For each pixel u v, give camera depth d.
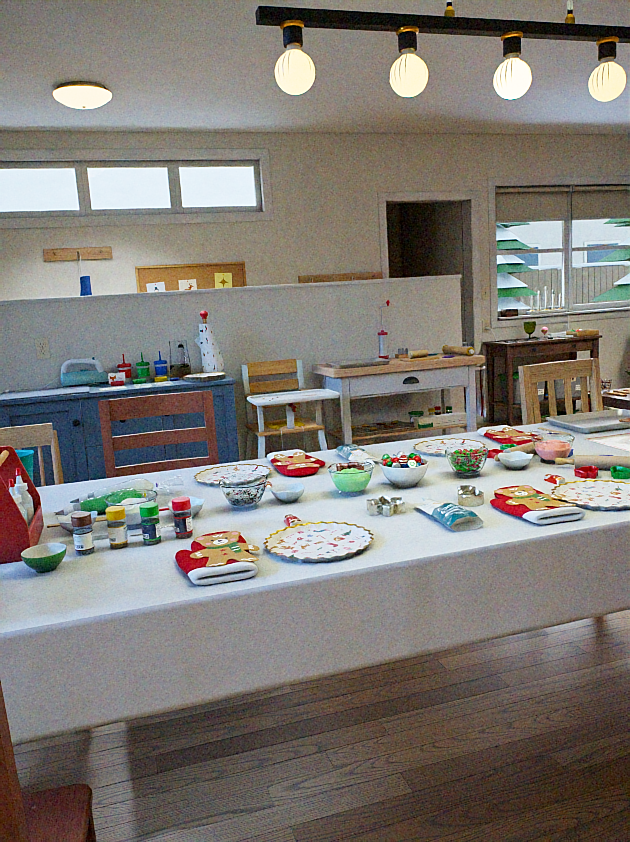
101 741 2.136
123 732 2.175
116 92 4.479
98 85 4.278
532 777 1.863
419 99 5.090
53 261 5.459
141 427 3.718
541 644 2.546
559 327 6.877
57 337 3.953
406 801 1.805
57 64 3.908
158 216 5.634
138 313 4.063
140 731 2.175
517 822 1.711
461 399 4.757
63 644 1.194
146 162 5.623
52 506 1.905
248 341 4.275
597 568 1.506
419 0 3.352
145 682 1.247
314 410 4.461
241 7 3.304
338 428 4.525
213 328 4.202
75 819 1.162
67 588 1.332
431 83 4.714
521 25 1.555
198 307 4.158
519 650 2.514
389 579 1.361
